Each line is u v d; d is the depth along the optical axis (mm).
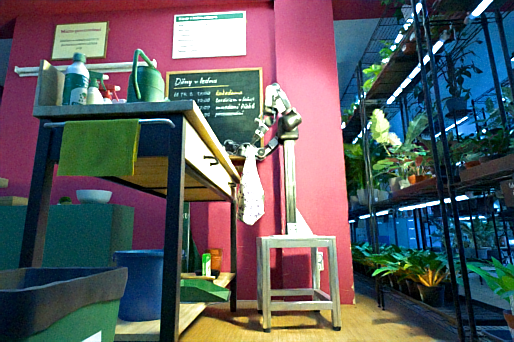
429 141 1416
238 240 2530
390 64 1812
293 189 1988
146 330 854
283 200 2426
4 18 3189
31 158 2814
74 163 866
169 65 2921
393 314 1951
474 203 3277
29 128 2881
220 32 2939
